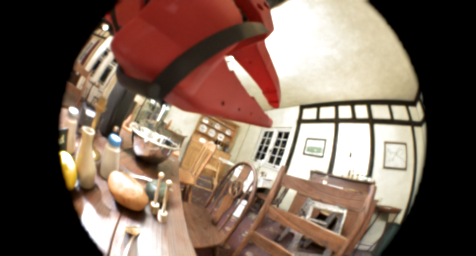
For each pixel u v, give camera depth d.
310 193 0.278
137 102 1.855
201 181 2.214
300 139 2.206
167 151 0.348
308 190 0.289
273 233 1.015
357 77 0.885
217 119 3.319
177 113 2.628
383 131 0.654
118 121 0.245
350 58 0.720
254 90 2.872
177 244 0.088
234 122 3.428
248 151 3.484
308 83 1.775
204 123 3.027
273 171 2.398
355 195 0.147
